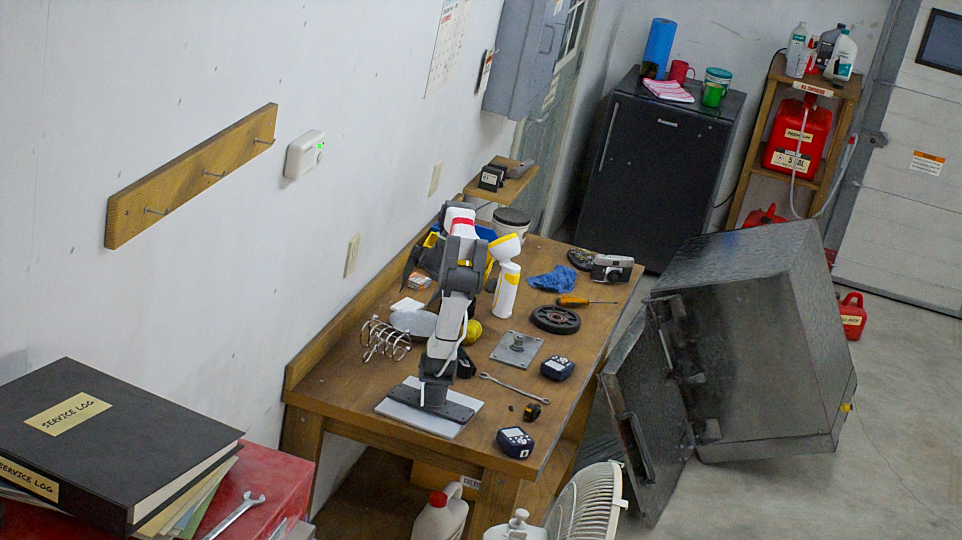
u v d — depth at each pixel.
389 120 3.338
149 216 2.148
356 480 4.017
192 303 2.488
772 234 4.851
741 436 4.794
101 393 1.793
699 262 4.808
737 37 6.393
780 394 4.664
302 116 2.740
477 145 4.369
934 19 6.042
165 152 2.178
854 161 6.409
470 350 3.511
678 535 4.472
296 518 1.839
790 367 4.605
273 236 2.799
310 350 3.222
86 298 2.066
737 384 4.711
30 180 1.796
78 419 1.715
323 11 2.663
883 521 4.768
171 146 2.193
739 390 4.718
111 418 1.738
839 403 4.819
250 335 2.850
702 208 6.110
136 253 2.191
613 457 4.641
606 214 6.252
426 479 4.032
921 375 5.915
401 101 3.386
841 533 4.651
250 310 2.803
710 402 4.782
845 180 6.457
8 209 1.764
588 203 6.256
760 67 6.418
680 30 6.458
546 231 6.334
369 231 3.478
